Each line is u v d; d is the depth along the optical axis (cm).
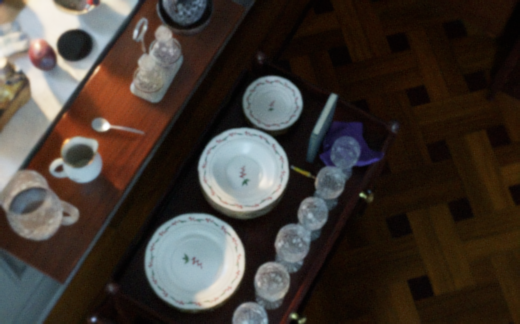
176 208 259.4
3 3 265.1
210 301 244.3
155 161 345.6
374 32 368.5
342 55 364.3
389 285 331.5
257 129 265.3
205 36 263.4
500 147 352.3
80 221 242.5
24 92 247.4
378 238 337.7
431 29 369.8
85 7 257.5
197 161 264.7
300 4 372.0
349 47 365.7
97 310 243.2
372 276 332.5
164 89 255.8
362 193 267.7
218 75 359.3
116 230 336.1
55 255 238.9
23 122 251.7
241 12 267.0
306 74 360.8
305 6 371.8
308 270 254.2
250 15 369.4
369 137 269.1
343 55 364.3
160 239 250.1
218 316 248.8
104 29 262.8
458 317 328.1
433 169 348.2
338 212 260.5
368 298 329.5
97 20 263.8
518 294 331.8
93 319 242.0
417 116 355.8
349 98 357.7
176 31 261.3
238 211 249.5
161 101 255.7
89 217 242.9
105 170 247.8
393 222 340.1
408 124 354.5
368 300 329.2
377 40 367.2
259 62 272.0
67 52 258.6
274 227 258.3
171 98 256.1
